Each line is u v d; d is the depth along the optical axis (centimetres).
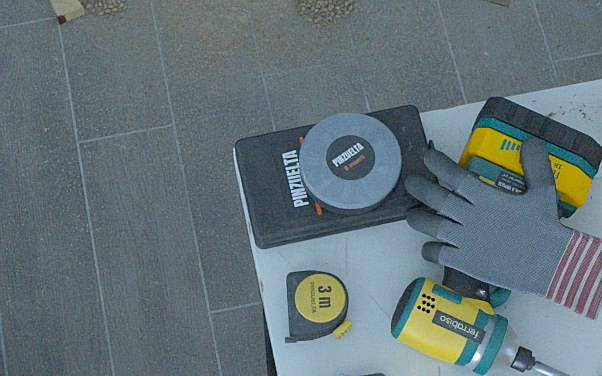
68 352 236.2
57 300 239.9
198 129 252.6
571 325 137.3
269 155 141.1
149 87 255.9
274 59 258.2
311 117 253.5
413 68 257.4
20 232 244.8
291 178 140.1
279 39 259.8
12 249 243.5
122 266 242.3
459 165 133.7
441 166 134.0
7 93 255.5
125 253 243.2
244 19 261.4
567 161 135.7
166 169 249.5
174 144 251.4
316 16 261.1
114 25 261.0
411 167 140.6
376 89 255.7
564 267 132.7
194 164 249.9
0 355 236.0
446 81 256.4
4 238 244.3
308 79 256.5
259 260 140.0
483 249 132.2
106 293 240.3
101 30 260.6
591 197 142.5
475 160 134.8
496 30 260.5
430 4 262.7
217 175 249.0
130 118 253.5
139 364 235.4
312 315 134.0
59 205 246.8
